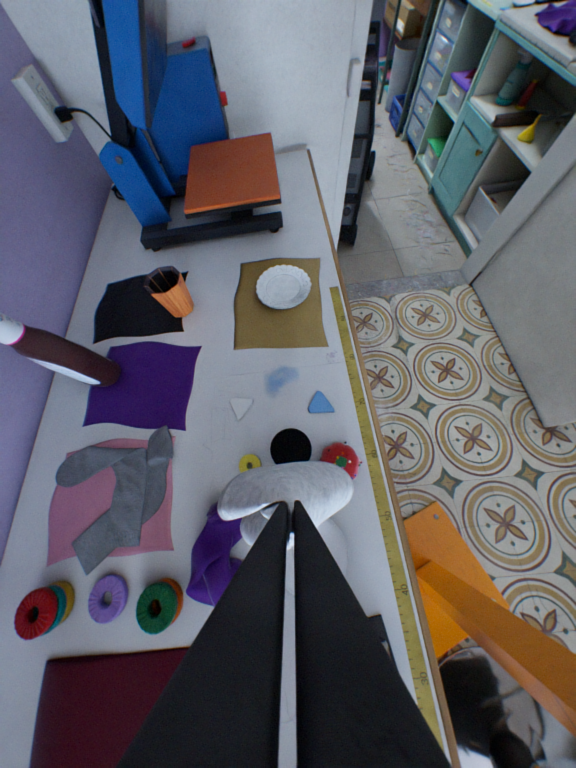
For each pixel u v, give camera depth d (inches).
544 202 42.18
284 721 12.18
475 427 48.89
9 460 18.18
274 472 7.22
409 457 48.03
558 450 45.81
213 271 24.59
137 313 23.48
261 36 24.02
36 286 21.77
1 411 18.05
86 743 12.27
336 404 18.17
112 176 21.56
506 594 38.81
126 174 21.53
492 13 47.23
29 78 21.71
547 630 36.69
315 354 19.91
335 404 18.18
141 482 17.15
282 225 25.07
